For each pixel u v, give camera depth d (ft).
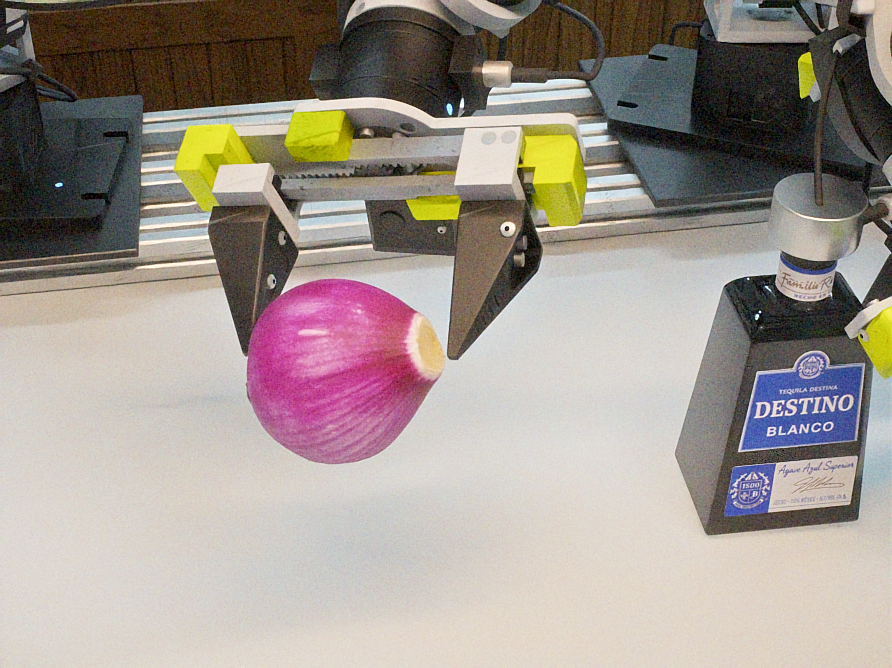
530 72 1.802
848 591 2.062
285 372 1.568
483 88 1.813
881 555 2.122
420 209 1.794
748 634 1.995
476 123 1.703
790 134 2.916
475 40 1.786
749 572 2.094
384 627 2.008
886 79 1.812
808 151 2.856
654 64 3.192
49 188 2.744
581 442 2.338
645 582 2.078
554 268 2.768
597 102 3.131
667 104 3.029
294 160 1.744
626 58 3.286
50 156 2.850
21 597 2.058
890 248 2.145
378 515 2.197
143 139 3.048
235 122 3.070
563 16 6.915
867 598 2.051
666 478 2.265
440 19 1.789
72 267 2.697
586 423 2.378
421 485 2.253
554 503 2.218
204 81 6.785
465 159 1.660
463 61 1.773
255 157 1.843
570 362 2.518
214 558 2.122
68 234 2.659
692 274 2.749
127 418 2.394
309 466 2.292
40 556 2.126
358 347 1.568
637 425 2.374
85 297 2.691
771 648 1.974
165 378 2.484
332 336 1.569
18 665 1.954
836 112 2.026
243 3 6.547
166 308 2.660
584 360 2.523
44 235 2.657
